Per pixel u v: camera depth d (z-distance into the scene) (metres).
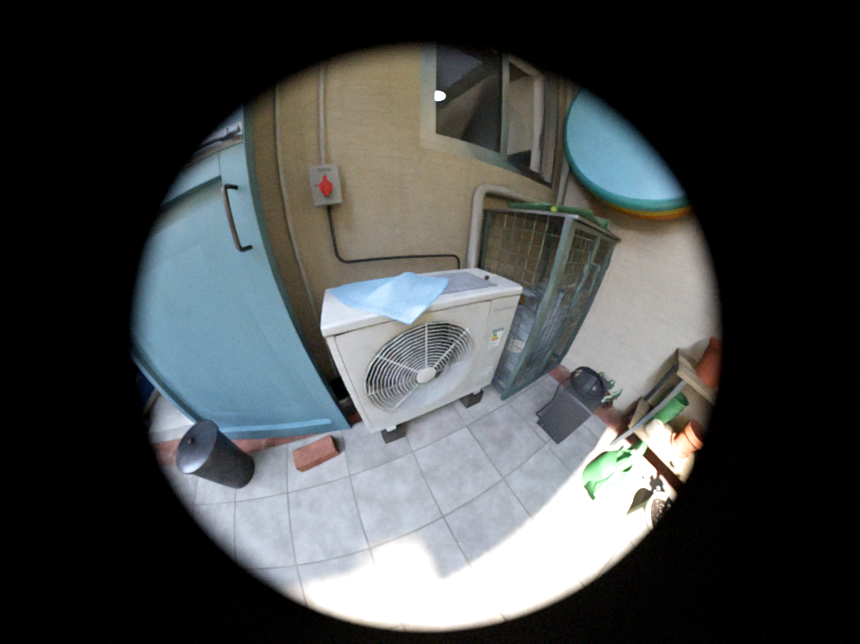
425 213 0.629
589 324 0.933
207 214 0.220
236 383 0.498
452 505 0.545
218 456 0.386
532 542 0.394
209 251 0.266
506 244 0.883
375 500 0.553
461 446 0.750
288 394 0.594
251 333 0.422
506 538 0.425
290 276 0.539
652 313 0.574
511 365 0.950
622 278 0.684
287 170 0.357
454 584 0.309
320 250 0.544
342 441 0.749
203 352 0.390
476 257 0.787
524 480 0.600
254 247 0.296
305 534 0.402
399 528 0.473
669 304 0.483
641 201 0.363
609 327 0.816
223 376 0.464
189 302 0.300
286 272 0.525
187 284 0.276
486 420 0.857
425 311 0.450
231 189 0.208
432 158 0.513
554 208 0.480
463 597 0.268
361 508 0.522
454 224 0.704
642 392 0.661
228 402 0.531
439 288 0.515
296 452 0.623
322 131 0.322
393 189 0.533
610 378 0.849
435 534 0.458
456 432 0.809
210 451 0.355
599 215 0.681
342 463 0.664
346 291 0.509
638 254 0.569
